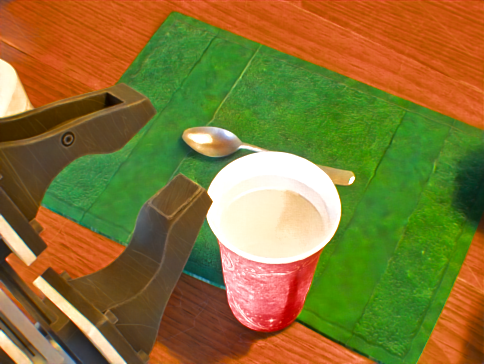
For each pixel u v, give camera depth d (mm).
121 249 748
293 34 881
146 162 790
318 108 828
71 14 886
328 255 747
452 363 703
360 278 736
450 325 721
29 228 373
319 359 702
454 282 739
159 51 858
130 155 793
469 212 774
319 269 739
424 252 751
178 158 793
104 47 864
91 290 435
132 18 885
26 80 839
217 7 897
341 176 784
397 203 776
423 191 784
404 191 783
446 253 751
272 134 810
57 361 407
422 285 735
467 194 784
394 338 709
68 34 871
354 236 757
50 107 396
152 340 445
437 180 790
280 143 805
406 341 708
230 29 882
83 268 737
